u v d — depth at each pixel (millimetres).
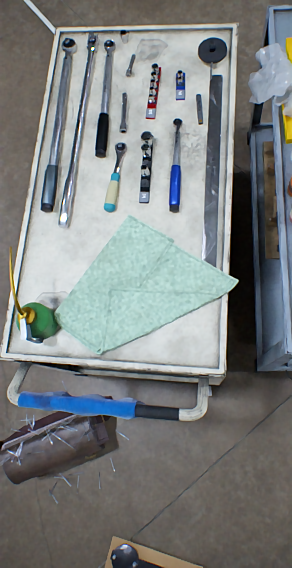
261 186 1843
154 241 1181
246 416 1835
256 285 1719
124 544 1736
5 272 2134
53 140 1280
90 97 1341
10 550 1794
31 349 1145
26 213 1242
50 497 1833
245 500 1750
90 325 1137
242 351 1909
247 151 2170
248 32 2363
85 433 1637
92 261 1193
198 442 1828
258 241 1767
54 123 1303
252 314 1948
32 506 1831
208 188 1206
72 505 1815
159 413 1025
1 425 1936
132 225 1199
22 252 1211
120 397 1913
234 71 1295
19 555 1785
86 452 1671
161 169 1247
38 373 1981
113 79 1349
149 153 1233
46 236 1229
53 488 1837
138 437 1859
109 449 1859
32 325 1065
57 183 1271
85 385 1943
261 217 1805
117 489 1813
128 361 1109
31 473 1663
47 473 1777
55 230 1231
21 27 2546
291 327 1087
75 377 1958
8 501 1846
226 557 1703
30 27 2538
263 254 1761
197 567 1698
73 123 1322
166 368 1082
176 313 1112
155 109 1294
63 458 1658
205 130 1266
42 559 1772
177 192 1190
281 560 1681
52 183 1235
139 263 1168
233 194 2115
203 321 1116
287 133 1210
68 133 1314
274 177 1834
